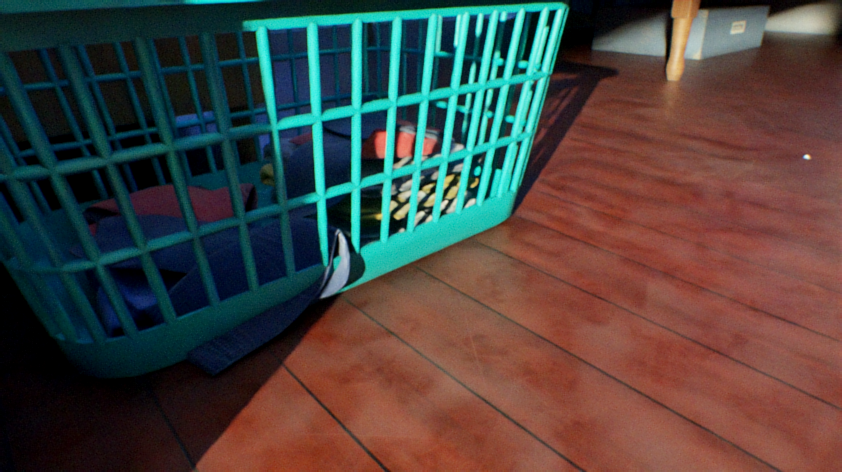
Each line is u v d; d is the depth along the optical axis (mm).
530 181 729
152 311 393
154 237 464
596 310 444
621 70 1609
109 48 647
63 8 232
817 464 298
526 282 488
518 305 454
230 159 340
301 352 401
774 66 1674
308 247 455
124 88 672
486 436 324
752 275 491
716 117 1054
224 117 326
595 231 583
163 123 302
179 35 289
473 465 304
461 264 520
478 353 396
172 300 400
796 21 2775
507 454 311
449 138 472
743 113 1084
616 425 329
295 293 433
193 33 293
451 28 3101
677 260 520
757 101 1191
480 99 477
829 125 991
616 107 1143
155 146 307
